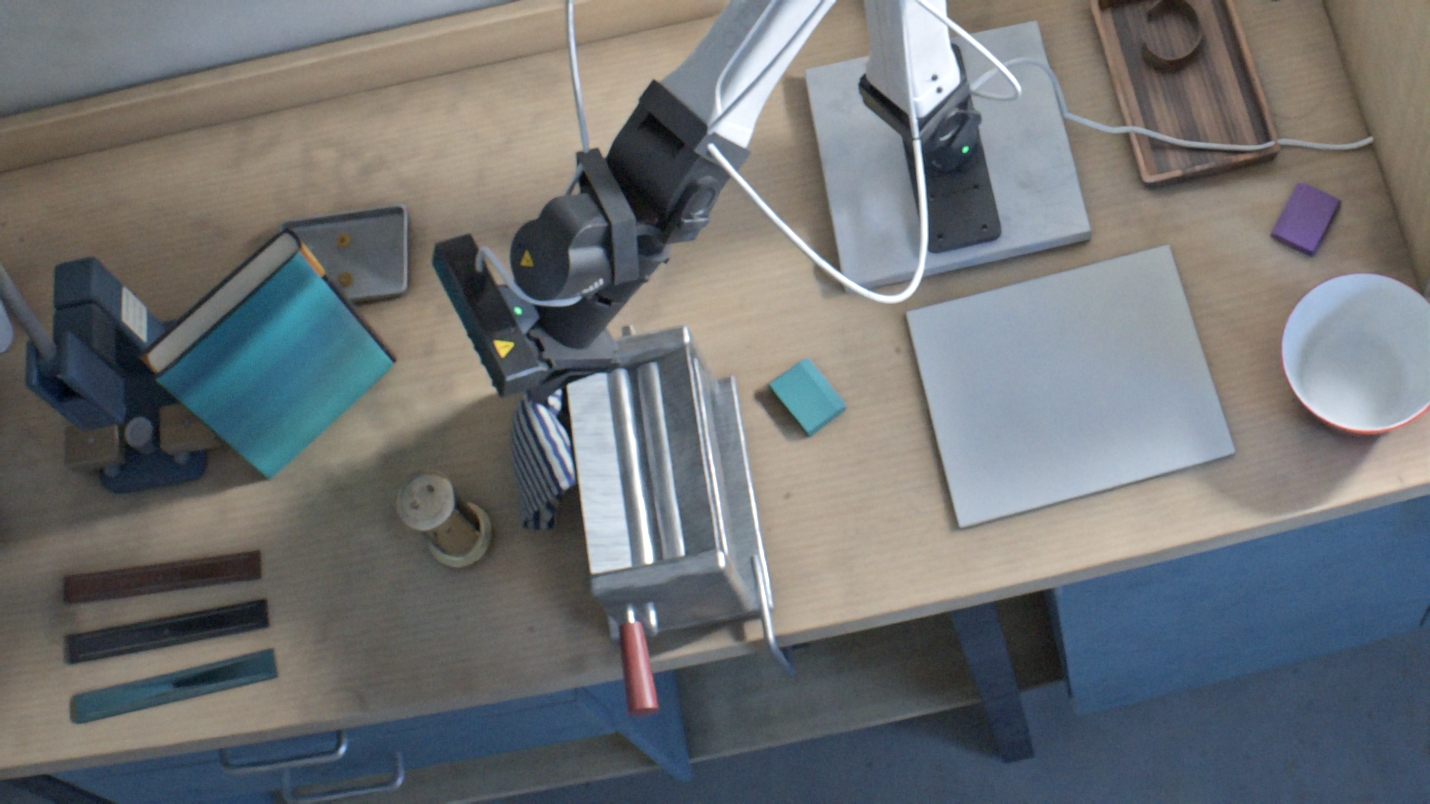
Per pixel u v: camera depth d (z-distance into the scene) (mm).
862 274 1700
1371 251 1730
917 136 1610
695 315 1698
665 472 1500
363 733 1657
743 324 1694
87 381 1461
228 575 1557
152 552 1568
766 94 1398
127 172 1768
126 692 1497
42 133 1731
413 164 1776
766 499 1609
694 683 2199
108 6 1640
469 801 2125
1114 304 1697
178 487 1601
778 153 1783
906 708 2188
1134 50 1836
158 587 1549
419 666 1525
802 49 1842
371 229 1735
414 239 1735
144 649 1519
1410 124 1628
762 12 1361
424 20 1784
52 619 1531
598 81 1824
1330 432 1641
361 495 1604
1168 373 1663
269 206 1751
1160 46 1838
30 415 1632
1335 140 1789
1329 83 1821
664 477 1498
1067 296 1701
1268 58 1835
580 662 1532
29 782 1605
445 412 1646
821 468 1625
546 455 1482
